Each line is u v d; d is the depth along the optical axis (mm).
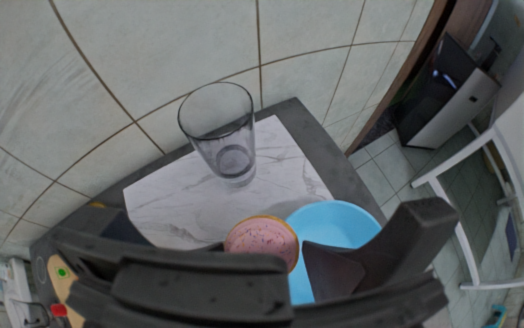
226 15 163
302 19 205
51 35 63
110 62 137
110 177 279
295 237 145
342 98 458
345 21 229
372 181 1115
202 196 282
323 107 454
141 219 268
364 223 211
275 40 224
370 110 637
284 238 135
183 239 256
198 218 269
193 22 154
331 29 238
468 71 456
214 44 192
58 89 112
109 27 105
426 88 836
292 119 336
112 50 128
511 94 249
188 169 301
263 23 192
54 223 254
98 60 126
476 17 303
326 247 95
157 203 279
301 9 189
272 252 125
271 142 316
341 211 222
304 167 297
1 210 104
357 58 331
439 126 887
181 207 276
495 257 707
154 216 270
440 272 813
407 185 1091
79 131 173
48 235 244
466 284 651
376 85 479
